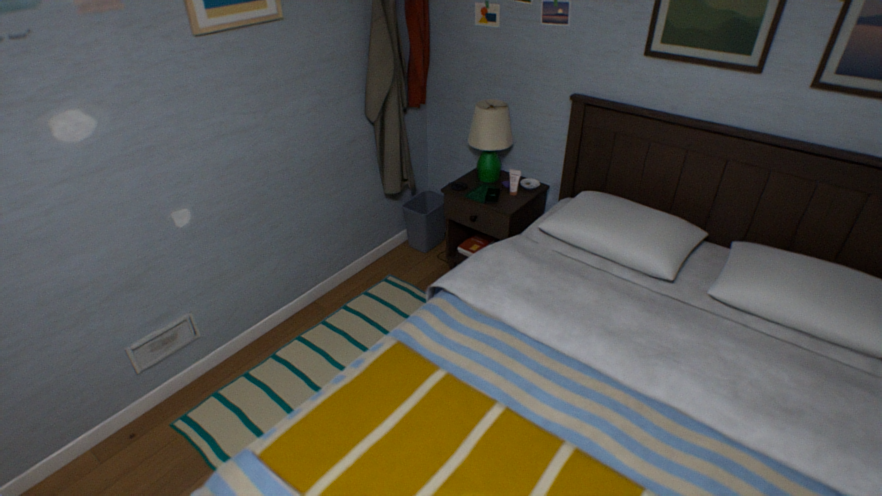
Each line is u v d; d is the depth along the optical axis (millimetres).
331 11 2397
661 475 1402
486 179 2862
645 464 1429
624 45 2290
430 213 3211
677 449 1466
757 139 2064
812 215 2084
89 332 2037
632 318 1862
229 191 2308
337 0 2402
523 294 1966
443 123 3155
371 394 1607
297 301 2881
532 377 1688
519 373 1703
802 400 1560
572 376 1690
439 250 3393
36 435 2015
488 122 2644
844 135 1942
